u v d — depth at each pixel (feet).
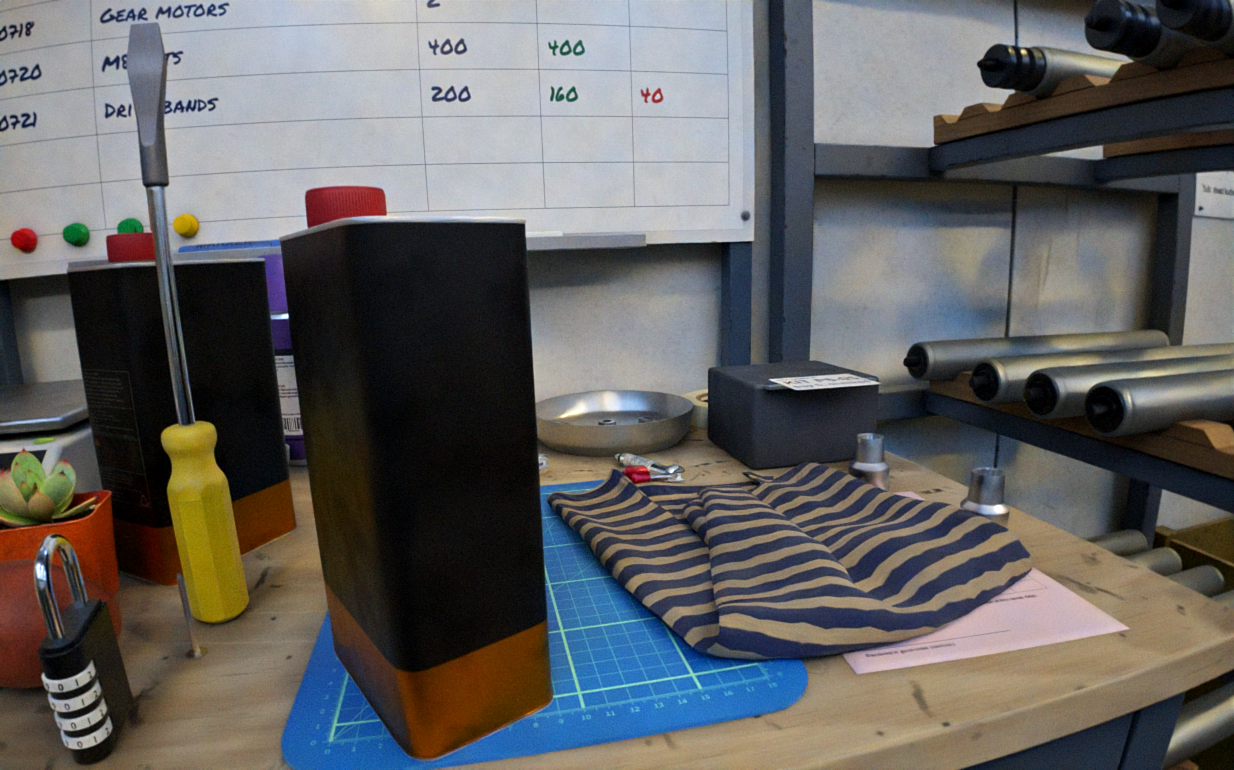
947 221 2.965
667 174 2.490
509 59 2.297
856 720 0.820
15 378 2.207
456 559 0.747
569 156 2.406
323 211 0.821
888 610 0.968
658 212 2.512
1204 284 3.387
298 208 2.256
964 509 1.258
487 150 2.345
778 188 2.648
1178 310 3.149
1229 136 2.189
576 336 2.727
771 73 2.610
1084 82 1.883
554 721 0.837
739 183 2.552
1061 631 0.974
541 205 2.421
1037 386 1.989
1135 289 3.277
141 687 0.910
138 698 0.884
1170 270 3.118
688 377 2.861
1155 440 1.806
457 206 2.363
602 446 1.982
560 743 0.796
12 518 1.068
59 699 0.716
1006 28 2.840
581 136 2.400
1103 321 3.268
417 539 0.714
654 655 0.976
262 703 0.886
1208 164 2.319
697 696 0.877
